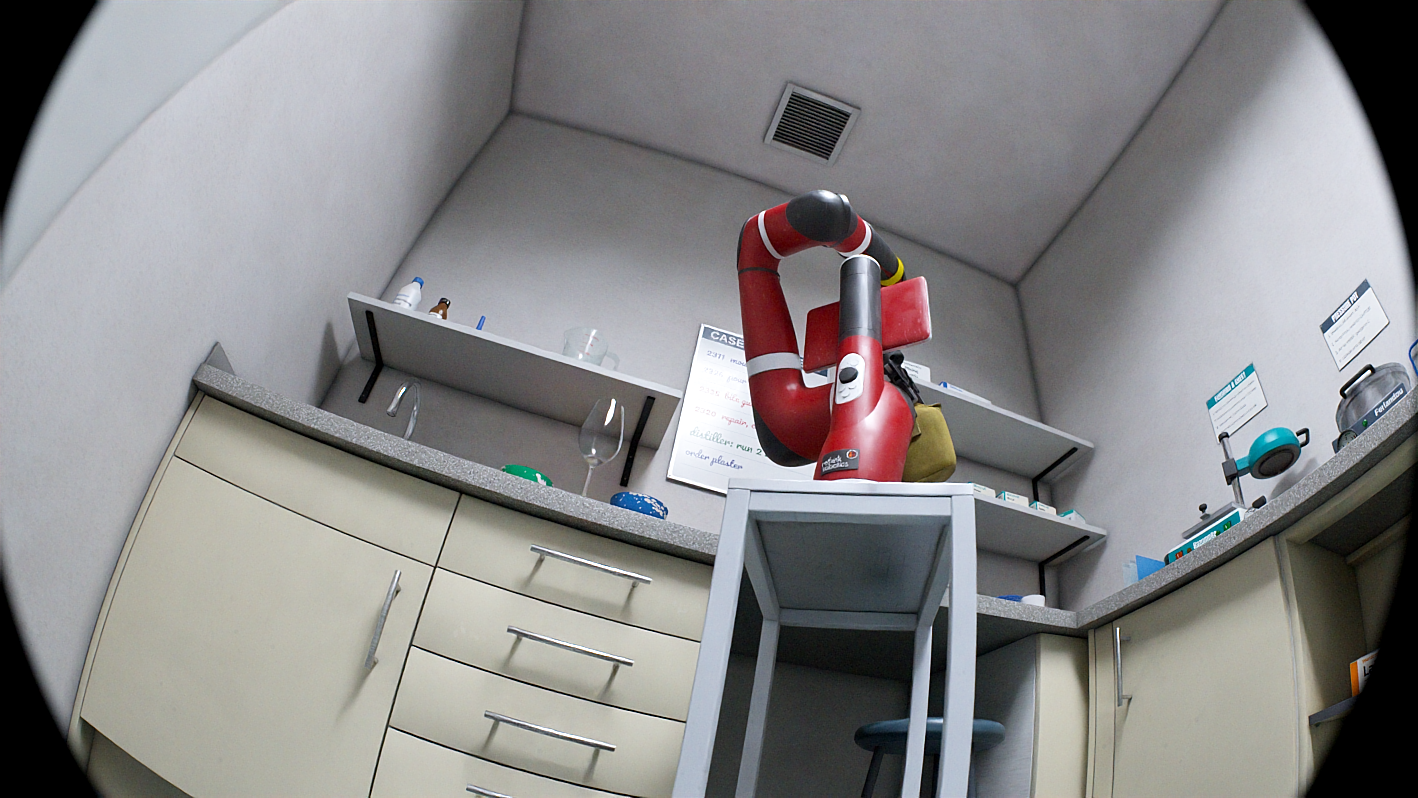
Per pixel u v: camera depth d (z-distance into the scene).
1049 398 2.369
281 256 1.197
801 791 1.425
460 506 1.049
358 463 1.031
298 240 1.251
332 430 1.007
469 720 0.863
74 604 0.627
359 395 1.687
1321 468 0.659
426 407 1.731
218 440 0.958
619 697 0.950
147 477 0.854
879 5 1.934
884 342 1.139
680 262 2.292
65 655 0.586
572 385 1.672
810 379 2.143
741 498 0.759
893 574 0.905
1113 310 2.063
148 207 0.694
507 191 2.271
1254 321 1.337
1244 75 1.369
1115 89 1.914
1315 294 1.094
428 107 1.708
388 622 0.906
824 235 1.227
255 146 0.946
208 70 0.709
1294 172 1.173
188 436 0.938
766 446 1.211
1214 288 1.531
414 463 1.024
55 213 0.128
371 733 0.801
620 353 2.010
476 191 2.233
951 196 2.538
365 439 1.018
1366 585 0.749
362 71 1.235
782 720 1.524
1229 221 1.478
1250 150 1.372
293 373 1.417
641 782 0.881
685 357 2.068
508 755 0.850
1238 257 1.429
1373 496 0.630
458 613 0.951
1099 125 2.064
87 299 0.603
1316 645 0.640
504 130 2.467
